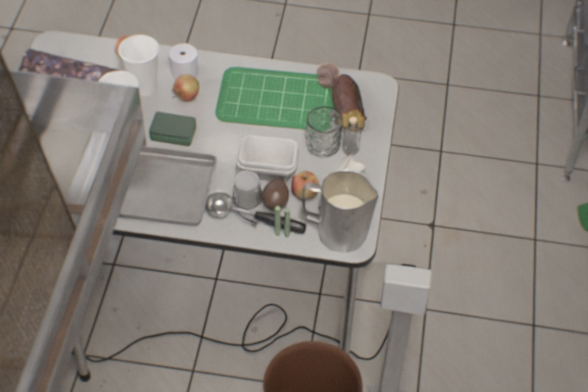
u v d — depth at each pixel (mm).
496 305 3007
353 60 3618
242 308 2980
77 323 1672
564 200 3253
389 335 2472
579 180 3305
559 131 3432
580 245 3150
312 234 2235
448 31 3719
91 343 2900
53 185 1623
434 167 3324
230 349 2897
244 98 2476
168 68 2536
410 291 2317
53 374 1587
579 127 3113
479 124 3445
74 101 1904
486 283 3054
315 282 3042
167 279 3036
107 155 1752
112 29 3684
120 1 3776
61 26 3686
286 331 2936
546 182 3296
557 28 3740
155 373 2846
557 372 2878
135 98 1839
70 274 1603
